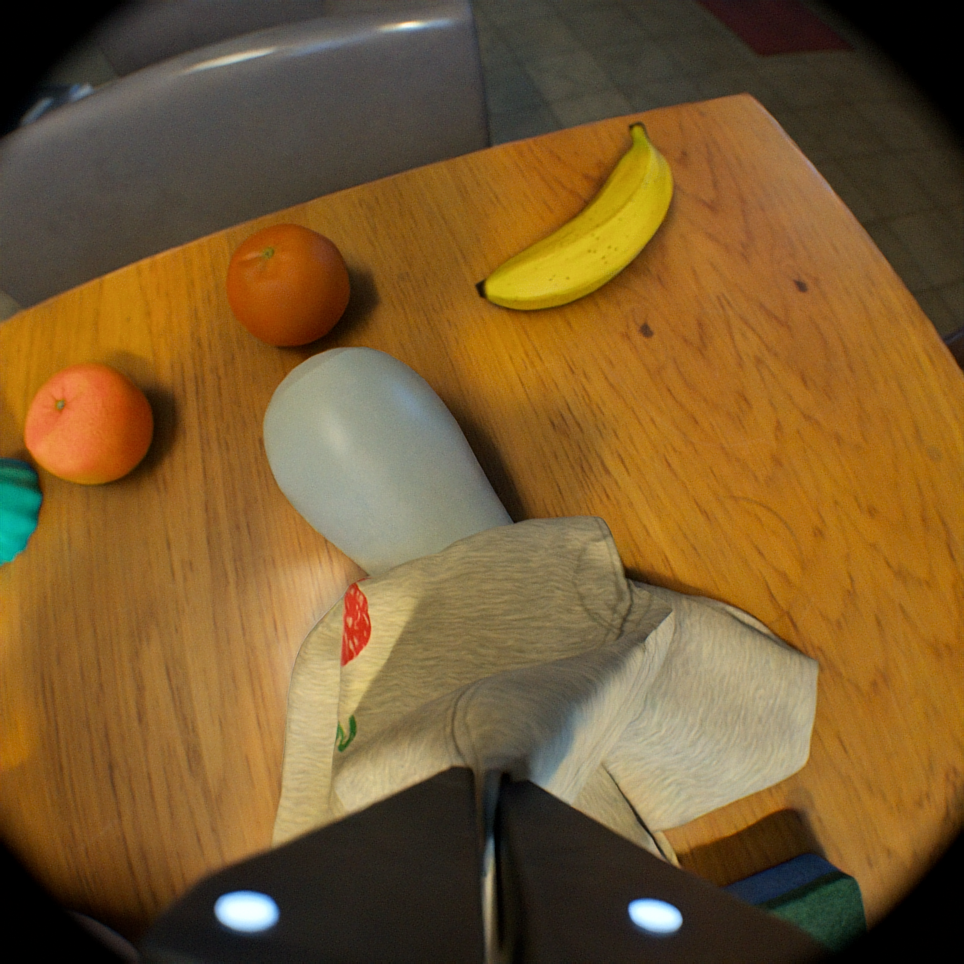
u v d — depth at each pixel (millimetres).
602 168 316
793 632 221
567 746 98
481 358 277
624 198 262
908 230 1189
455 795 74
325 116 503
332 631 220
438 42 454
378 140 539
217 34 802
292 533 252
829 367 262
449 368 276
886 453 244
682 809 191
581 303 284
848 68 1424
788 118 1340
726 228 295
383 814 63
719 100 334
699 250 291
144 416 256
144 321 303
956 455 241
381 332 286
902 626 217
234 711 227
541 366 273
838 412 253
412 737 124
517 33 1533
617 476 250
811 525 236
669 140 322
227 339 293
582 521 201
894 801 194
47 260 592
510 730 88
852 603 223
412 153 562
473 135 553
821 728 207
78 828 212
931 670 210
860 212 1214
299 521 254
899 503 236
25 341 307
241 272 245
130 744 224
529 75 1452
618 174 278
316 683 211
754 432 253
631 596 178
